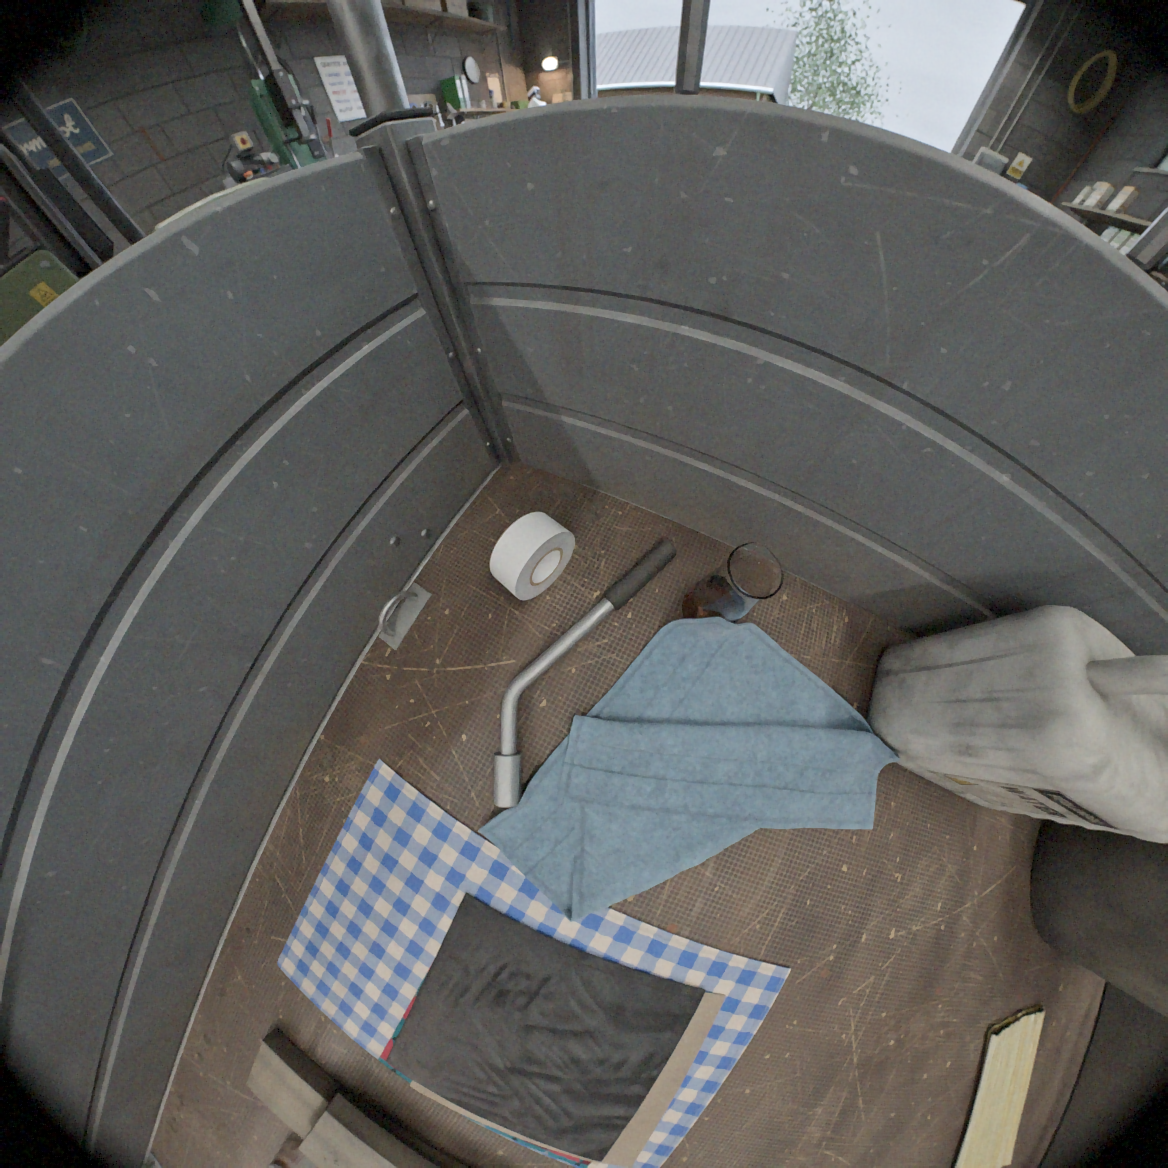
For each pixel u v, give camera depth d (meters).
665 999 0.149
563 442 0.309
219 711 0.148
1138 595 0.077
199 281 0.066
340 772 0.235
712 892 0.193
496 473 0.377
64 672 0.057
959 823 0.185
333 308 0.130
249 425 0.122
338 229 0.104
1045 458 0.086
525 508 0.352
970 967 0.114
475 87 1.426
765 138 0.060
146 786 0.097
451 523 0.349
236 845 0.166
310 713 0.236
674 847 0.205
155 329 0.061
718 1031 0.132
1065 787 0.075
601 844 0.211
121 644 0.084
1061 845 0.125
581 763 0.238
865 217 0.068
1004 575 0.150
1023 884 0.137
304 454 0.161
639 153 0.081
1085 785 0.065
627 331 0.172
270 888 0.176
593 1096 0.105
